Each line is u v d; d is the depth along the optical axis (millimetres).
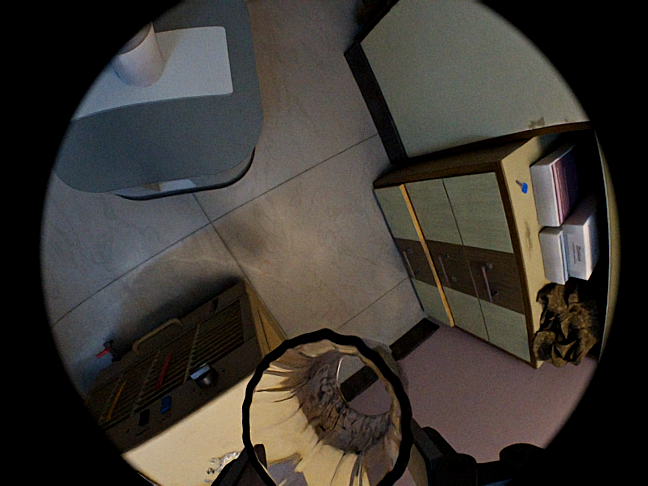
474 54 513
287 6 766
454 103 636
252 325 477
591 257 531
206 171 510
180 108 471
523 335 696
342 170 933
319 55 835
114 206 686
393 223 979
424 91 694
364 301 1056
